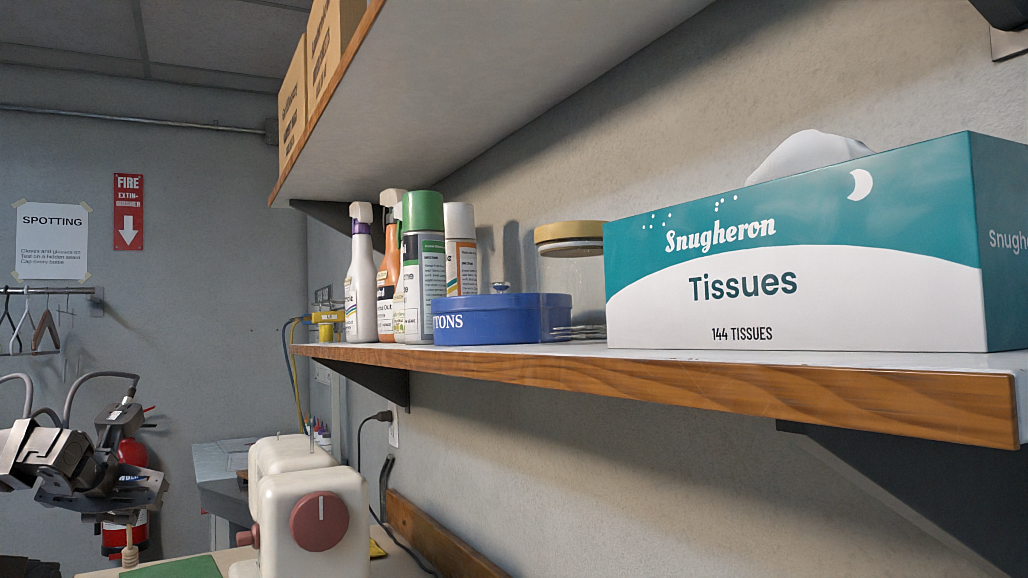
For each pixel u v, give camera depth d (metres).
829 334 0.295
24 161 2.352
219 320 2.600
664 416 0.666
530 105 0.854
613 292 0.428
